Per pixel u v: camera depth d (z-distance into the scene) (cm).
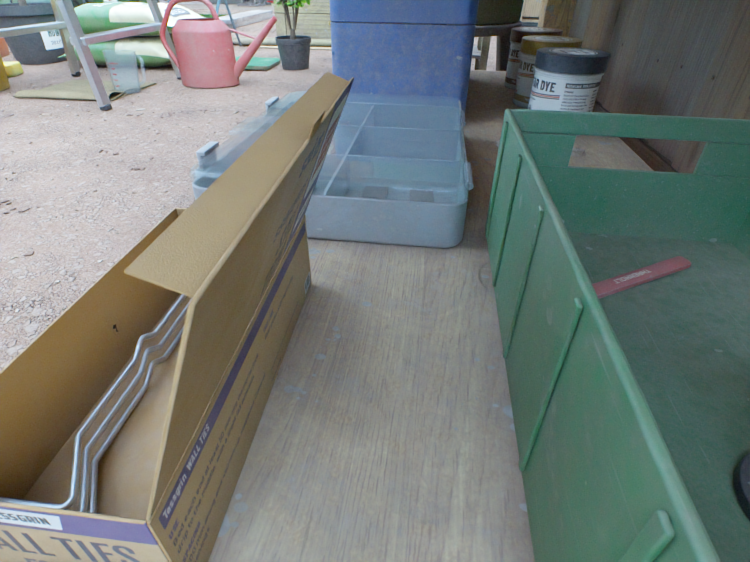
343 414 26.9
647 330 31.6
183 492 17.3
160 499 15.8
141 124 148.0
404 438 25.6
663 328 31.8
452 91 73.8
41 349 22.9
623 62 100.0
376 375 29.5
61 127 144.9
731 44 63.1
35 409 22.7
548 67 68.2
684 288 35.9
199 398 15.3
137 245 30.5
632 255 40.0
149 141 133.2
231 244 10.9
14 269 75.7
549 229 21.6
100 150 126.3
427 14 67.9
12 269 75.7
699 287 36.0
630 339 30.8
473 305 35.8
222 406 20.7
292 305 32.2
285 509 22.1
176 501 16.8
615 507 12.5
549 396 19.1
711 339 30.9
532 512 20.5
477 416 26.9
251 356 24.2
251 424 24.9
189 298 36.0
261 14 458.3
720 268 38.4
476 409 27.3
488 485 23.3
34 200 98.6
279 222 18.4
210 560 20.2
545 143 39.1
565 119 37.7
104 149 127.1
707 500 21.4
